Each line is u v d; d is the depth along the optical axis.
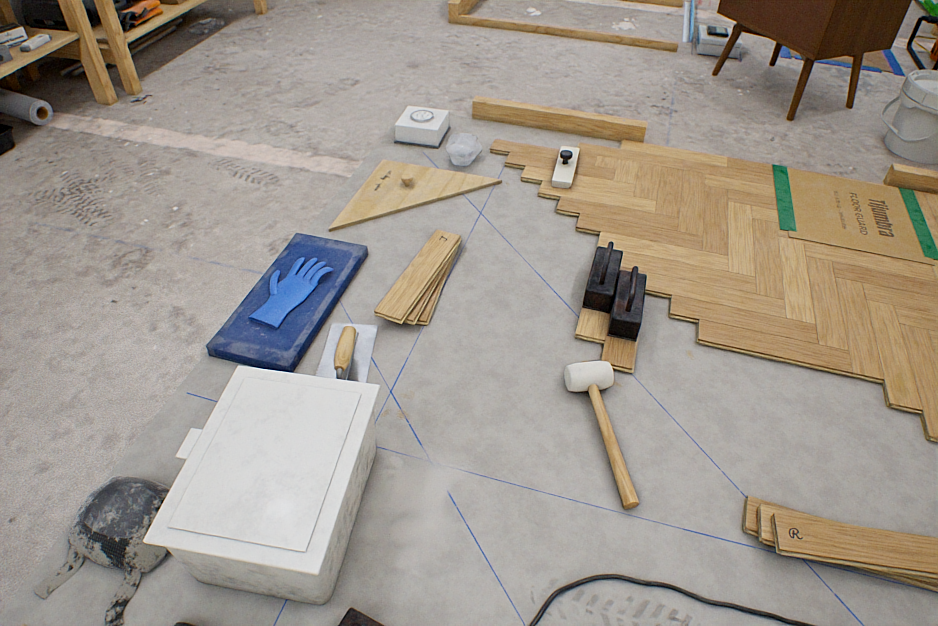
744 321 1.484
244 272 1.620
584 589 1.035
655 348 1.437
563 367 1.392
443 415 1.293
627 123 2.096
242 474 0.982
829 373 1.386
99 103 2.332
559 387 1.351
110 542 1.027
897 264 1.653
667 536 1.104
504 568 1.060
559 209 1.812
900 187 1.950
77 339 1.439
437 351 1.423
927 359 1.400
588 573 1.055
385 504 1.145
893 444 1.247
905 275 1.619
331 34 2.857
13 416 1.274
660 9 3.188
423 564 1.064
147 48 2.743
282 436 1.036
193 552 0.918
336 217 1.795
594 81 2.507
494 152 2.068
